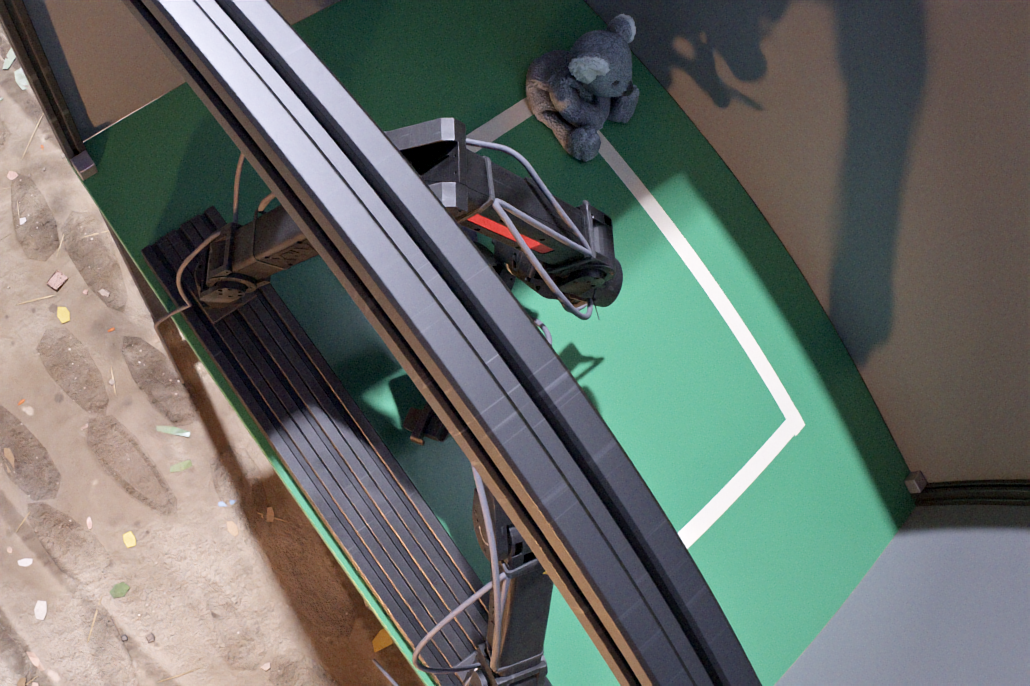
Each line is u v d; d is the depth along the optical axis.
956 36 0.588
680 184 1.074
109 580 1.743
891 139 0.724
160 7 0.218
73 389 1.861
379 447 0.940
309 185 0.201
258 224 0.801
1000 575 0.689
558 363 0.188
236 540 1.765
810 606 0.897
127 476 1.806
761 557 0.923
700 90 1.043
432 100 1.110
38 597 1.732
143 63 1.015
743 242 1.048
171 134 1.099
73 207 1.985
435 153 0.637
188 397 1.853
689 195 1.069
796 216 0.985
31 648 1.702
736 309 1.020
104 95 1.028
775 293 1.026
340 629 1.705
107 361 1.880
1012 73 0.566
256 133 0.210
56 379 1.867
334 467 0.935
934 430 0.859
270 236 0.772
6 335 1.899
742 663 0.165
